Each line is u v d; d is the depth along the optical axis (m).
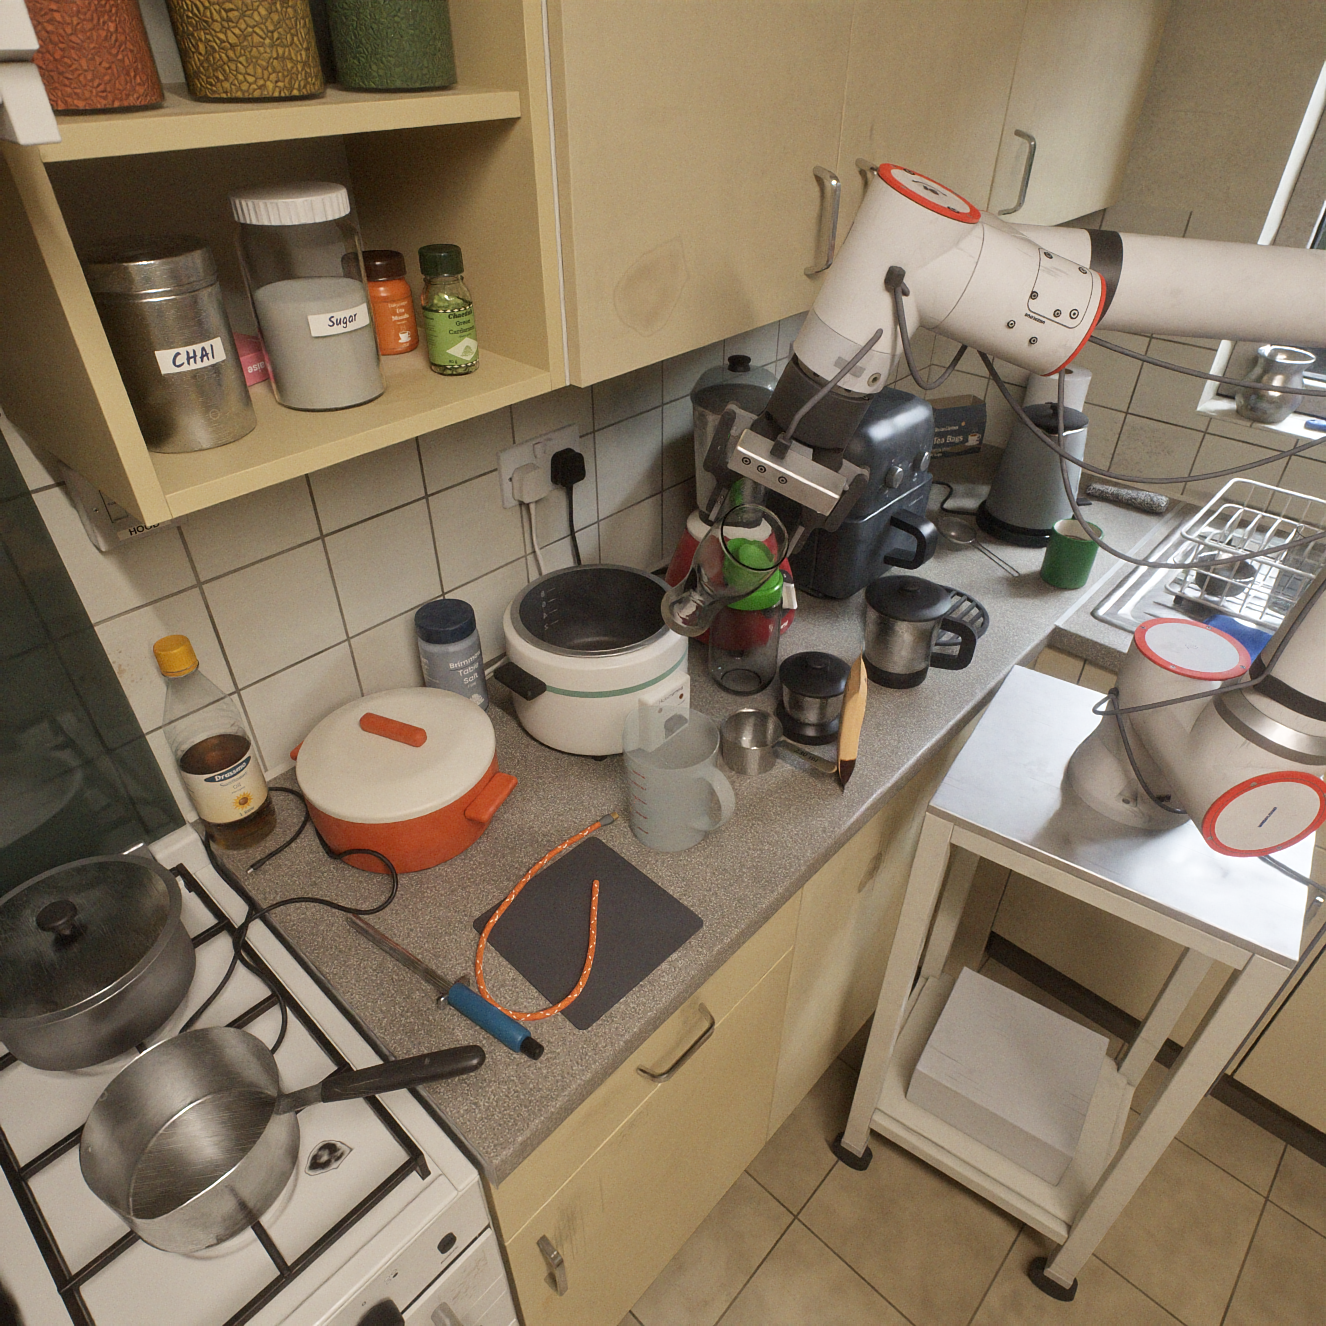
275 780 1.153
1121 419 1.824
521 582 1.357
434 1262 0.803
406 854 0.995
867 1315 1.457
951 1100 1.449
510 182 0.765
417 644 1.255
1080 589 1.532
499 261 0.819
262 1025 0.905
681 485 1.549
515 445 1.231
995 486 1.670
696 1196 1.345
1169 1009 1.426
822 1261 1.519
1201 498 1.786
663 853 1.056
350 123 0.628
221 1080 0.799
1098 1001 1.842
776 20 0.839
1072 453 1.570
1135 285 0.725
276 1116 0.707
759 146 0.891
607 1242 1.132
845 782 1.123
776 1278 1.499
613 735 1.143
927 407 1.424
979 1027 1.517
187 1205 0.649
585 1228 1.053
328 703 1.183
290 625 1.092
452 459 1.169
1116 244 0.721
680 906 0.991
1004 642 1.405
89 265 0.603
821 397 0.651
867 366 0.671
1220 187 1.547
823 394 0.650
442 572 1.235
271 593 1.056
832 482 0.699
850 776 1.122
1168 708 0.944
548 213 0.765
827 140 0.964
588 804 1.120
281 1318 0.704
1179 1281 1.497
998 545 1.655
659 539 1.566
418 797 0.968
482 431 1.186
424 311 0.798
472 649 1.176
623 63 0.735
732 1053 1.190
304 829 1.085
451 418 0.779
